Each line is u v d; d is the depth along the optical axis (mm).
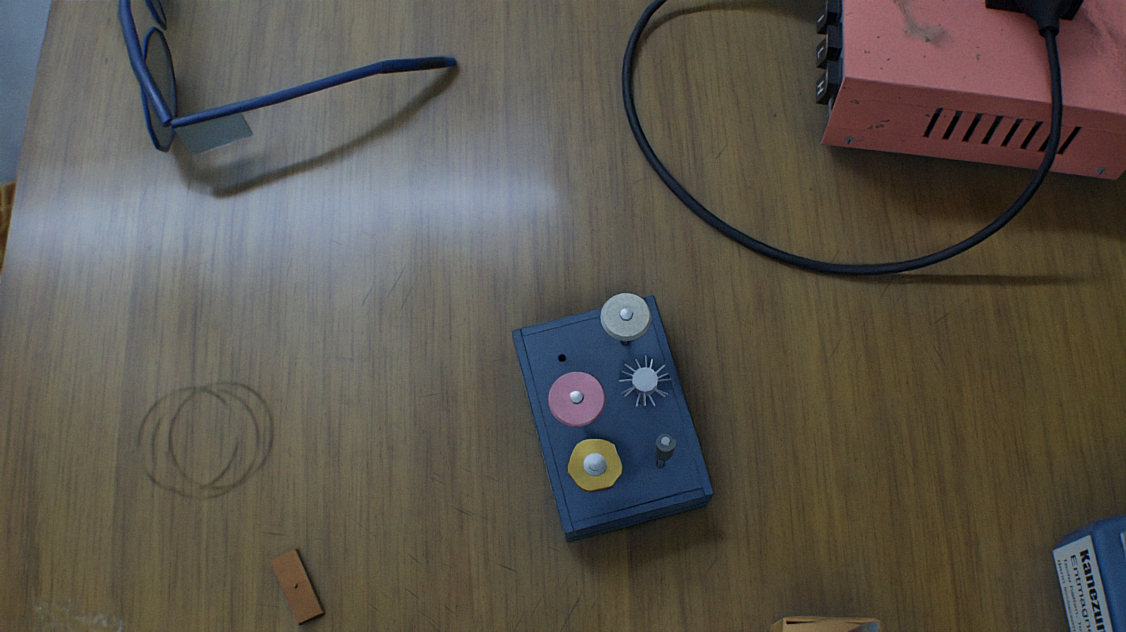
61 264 510
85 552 461
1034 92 450
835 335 485
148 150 530
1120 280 489
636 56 538
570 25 546
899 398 474
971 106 461
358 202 515
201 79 543
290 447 475
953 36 461
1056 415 468
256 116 534
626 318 430
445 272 501
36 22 1688
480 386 482
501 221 509
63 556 461
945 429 468
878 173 512
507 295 497
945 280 492
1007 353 479
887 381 477
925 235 500
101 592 455
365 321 495
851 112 480
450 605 450
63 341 496
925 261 484
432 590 452
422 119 530
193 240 512
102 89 545
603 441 417
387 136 527
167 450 477
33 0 1705
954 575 446
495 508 464
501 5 551
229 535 463
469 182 517
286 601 452
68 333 498
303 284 502
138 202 520
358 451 474
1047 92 450
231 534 463
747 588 448
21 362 493
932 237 500
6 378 491
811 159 515
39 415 484
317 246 508
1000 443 465
